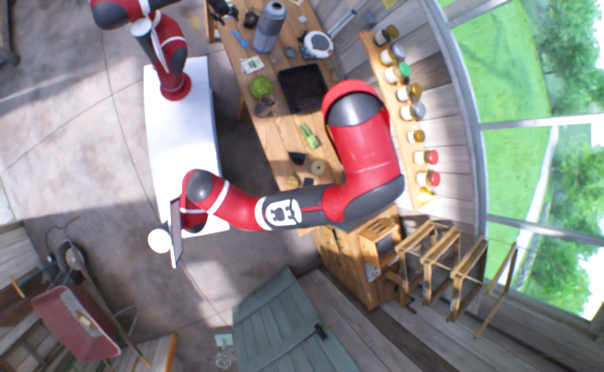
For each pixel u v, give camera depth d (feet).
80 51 3.629
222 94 5.501
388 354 3.067
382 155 0.812
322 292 5.777
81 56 3.686
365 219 4.098
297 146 3.749
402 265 2.893
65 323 2.878
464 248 2.762
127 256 4.992
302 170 3.830
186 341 5.796
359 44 3.112
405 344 3.103
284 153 3.683
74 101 3.878
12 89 2.725
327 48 2.636
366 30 2.788
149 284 5.279
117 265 4.879
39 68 3.079
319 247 6.399
